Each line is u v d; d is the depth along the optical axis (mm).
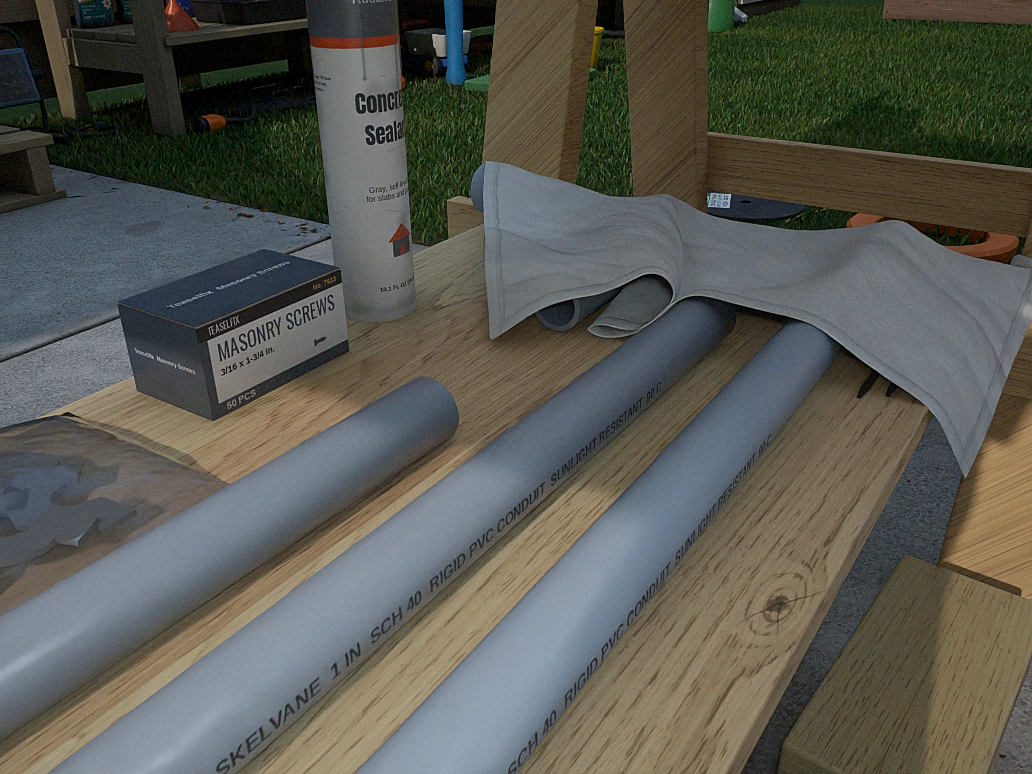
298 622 283
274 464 364
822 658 682
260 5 2519
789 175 1096
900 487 883
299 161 2074
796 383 438
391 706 293
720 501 365
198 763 247
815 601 335
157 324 455
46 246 1574
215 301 467
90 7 2468
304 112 2653
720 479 366
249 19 2507
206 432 451
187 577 318
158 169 2062
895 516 841
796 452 428
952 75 3029
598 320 550
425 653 314
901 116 2409
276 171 1963
